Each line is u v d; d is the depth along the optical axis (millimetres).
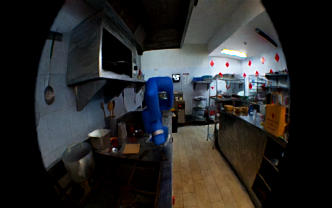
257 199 510
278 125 467
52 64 303
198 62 3901
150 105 535
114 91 914
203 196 1068
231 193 952
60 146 374
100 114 869
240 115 1317
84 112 652
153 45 1980
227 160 1624
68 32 388
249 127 996
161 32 1925
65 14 287
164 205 298
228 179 1210
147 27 1701
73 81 444
